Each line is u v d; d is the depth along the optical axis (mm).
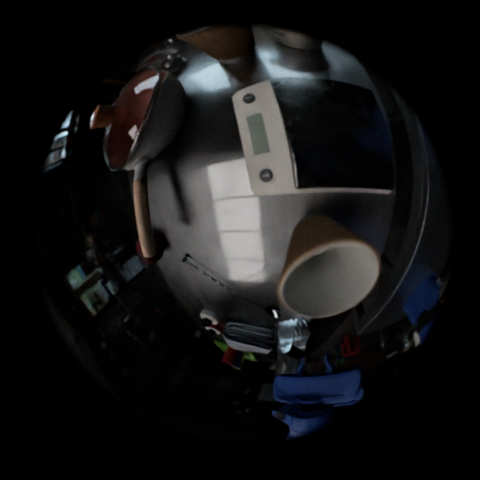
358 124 72
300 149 115
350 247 124
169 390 1352
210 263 278
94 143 1006
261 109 111
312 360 2338
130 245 1976
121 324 2473
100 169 1495
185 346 2728
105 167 1401
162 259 340
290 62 62
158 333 2304
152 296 2989
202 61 78
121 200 1559
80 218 1995
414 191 88
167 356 1990
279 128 117
